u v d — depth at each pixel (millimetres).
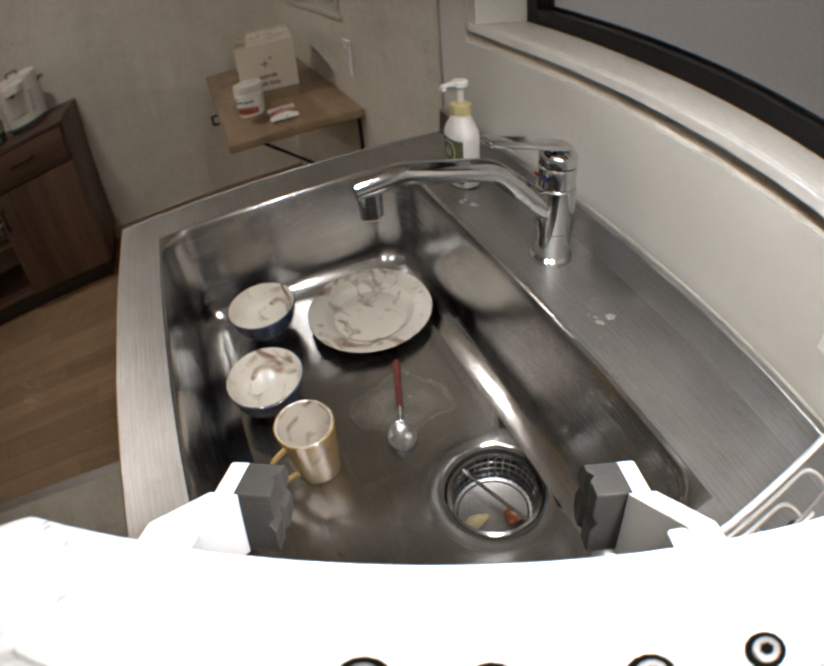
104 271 2262
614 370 550
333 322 910
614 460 567
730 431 477
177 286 823
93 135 2138
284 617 75
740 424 482
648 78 538
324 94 1584
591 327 598
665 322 595
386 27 1089
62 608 69
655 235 583
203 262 872
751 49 450
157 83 2142
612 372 548
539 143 563
